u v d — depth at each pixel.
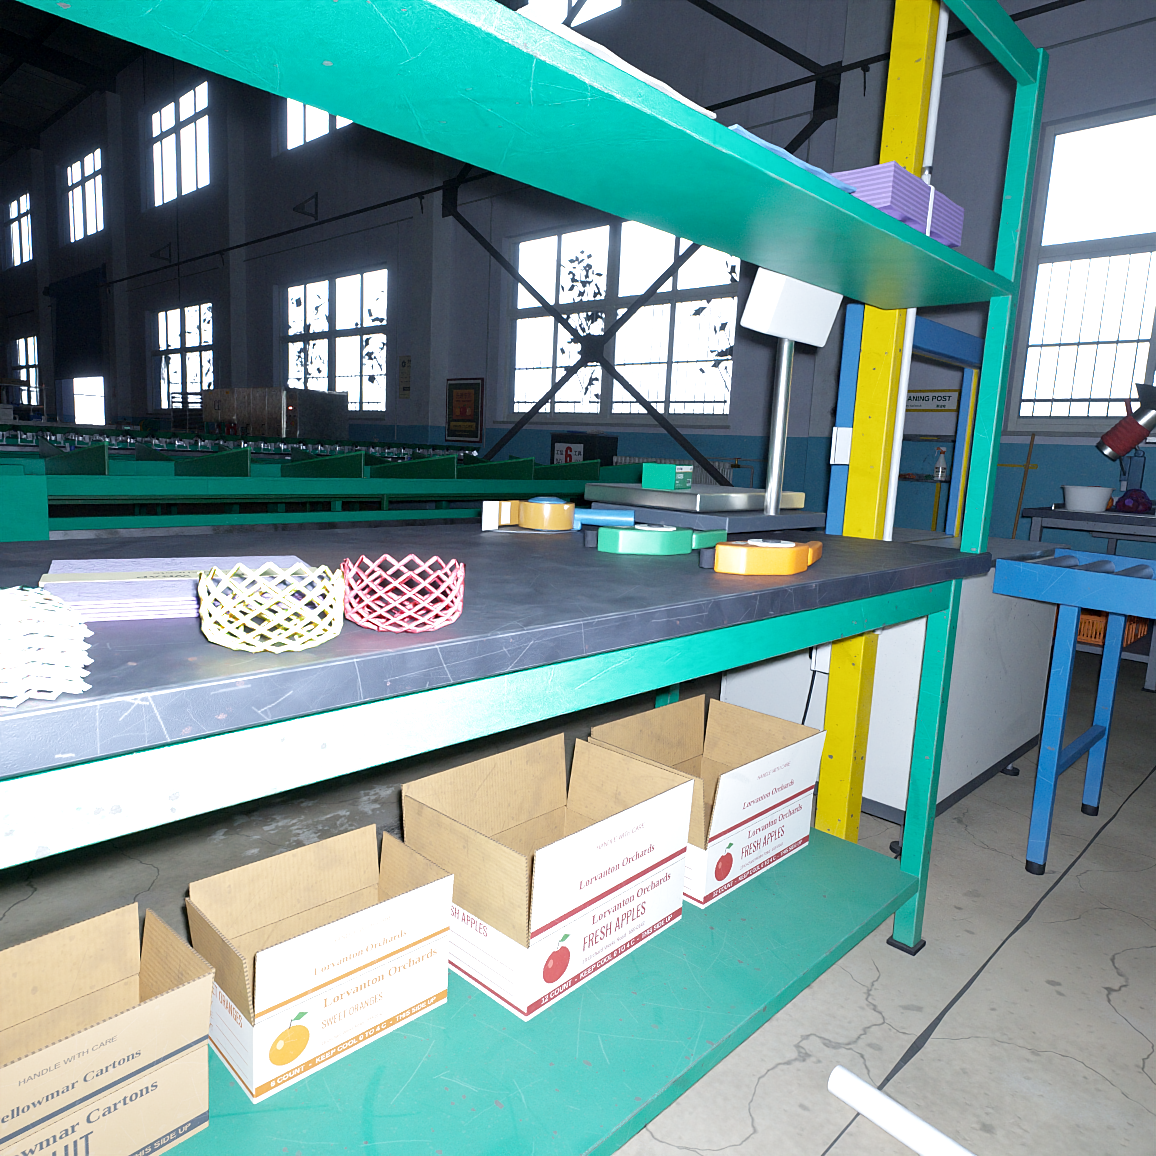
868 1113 1.296
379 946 1.169
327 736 0.680
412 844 1.393
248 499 3.974
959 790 2.302
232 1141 1.011
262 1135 1.021
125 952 1.124
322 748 0.678
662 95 0.799
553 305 9.823
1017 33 1.396
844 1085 1.331
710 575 1.153
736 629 1.102
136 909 1.130
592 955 1.343
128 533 2.820
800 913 1.573
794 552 1.191
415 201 10.906
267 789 0.648
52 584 0.765
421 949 1.226
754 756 1.939
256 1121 1.041
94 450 3.045
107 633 0.669
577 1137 1.040
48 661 0.494
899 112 1.802
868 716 2.019
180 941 1.067
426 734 0.753
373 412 12.657
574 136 0.857
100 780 0.560
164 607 0.730
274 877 1.271
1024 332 6.374
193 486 3.188
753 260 1.359
